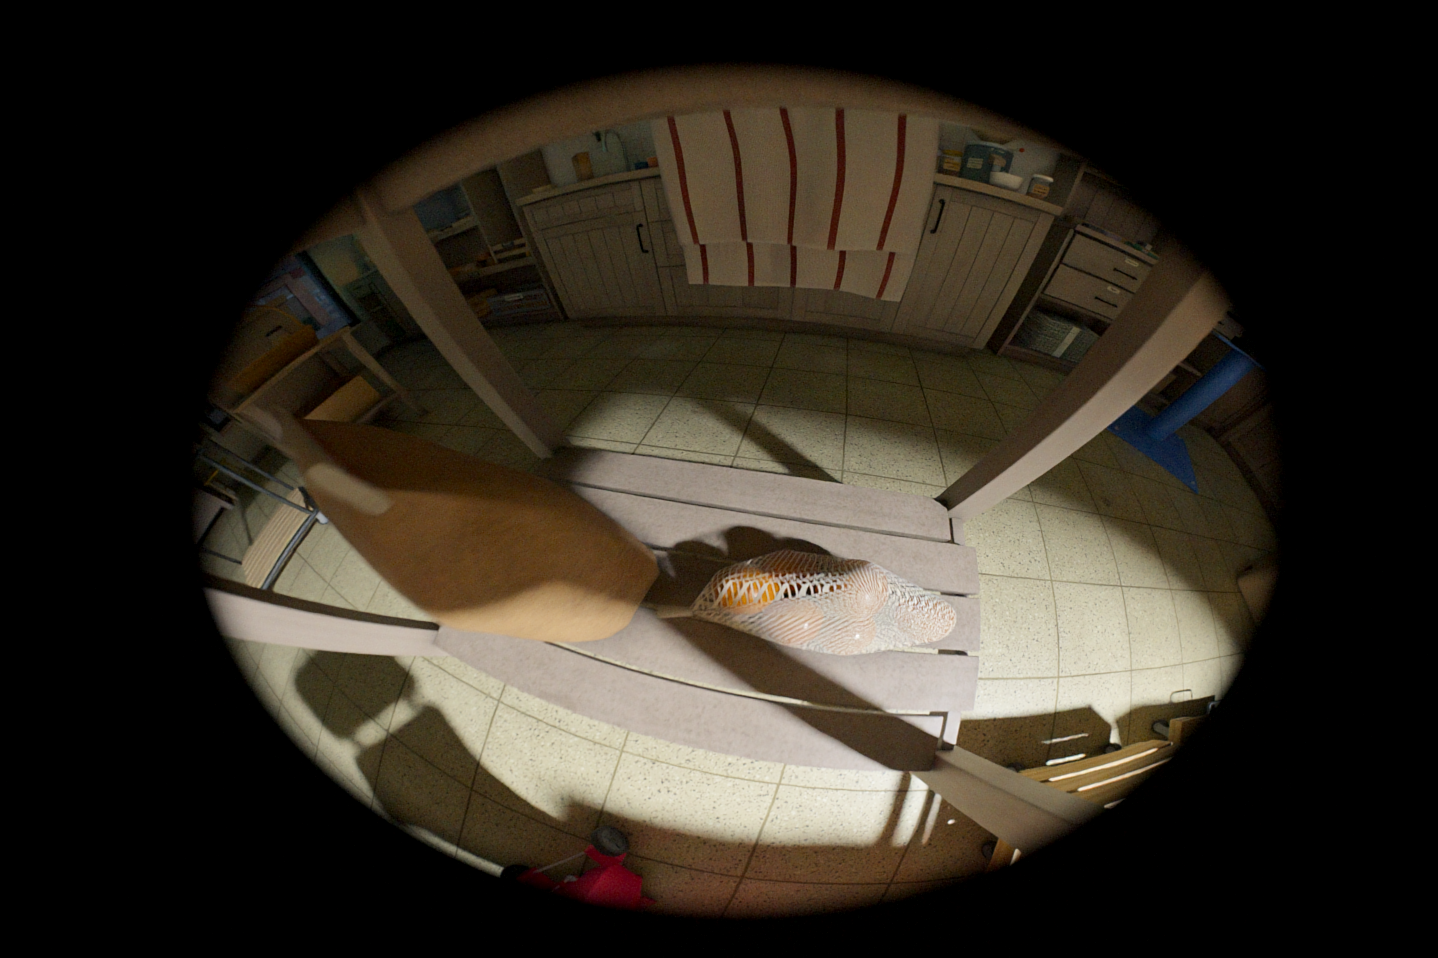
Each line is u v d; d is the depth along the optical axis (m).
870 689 0.302
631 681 0.316
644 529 0.448
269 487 0.893
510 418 0.455
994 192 0.491
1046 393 1.099
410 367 1.535
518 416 0.447
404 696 0.429
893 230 0.194
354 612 0.237
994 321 0.980
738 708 0.296
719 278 0.291
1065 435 0.249
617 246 1.001
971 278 0.849
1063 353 1.160
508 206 1.028
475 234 1.235
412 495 0.092
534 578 0.170
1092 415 0.213
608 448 0.902
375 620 0.253
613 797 0.351
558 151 0.765
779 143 0.131
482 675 0.495
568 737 0.429
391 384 0.902
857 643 0.285
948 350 1.245
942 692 0.290
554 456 0.549
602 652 0.338
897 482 0.796
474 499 0.123
